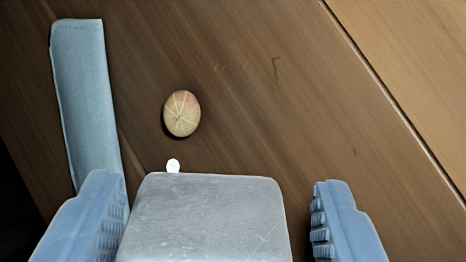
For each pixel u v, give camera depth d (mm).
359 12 225
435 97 212
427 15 206
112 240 162
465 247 219
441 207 222
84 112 360
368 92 232
